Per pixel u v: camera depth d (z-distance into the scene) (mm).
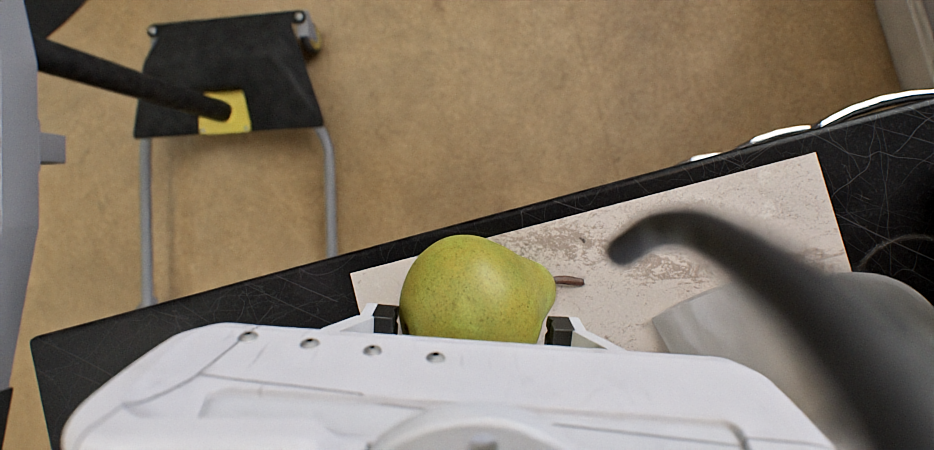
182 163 1219
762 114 1024
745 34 1031
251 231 1188
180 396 115
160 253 1223
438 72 1127
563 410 125
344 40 1162
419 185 1129
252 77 1046
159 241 1224
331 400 124
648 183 239
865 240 225
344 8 1163
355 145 1153
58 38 1278
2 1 429
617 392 134
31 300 1275
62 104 1272
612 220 240
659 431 122
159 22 1235
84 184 1258
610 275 239
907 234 222
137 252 1233
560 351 156
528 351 154
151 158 1232
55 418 285
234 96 1095
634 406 128
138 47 1243
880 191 224
